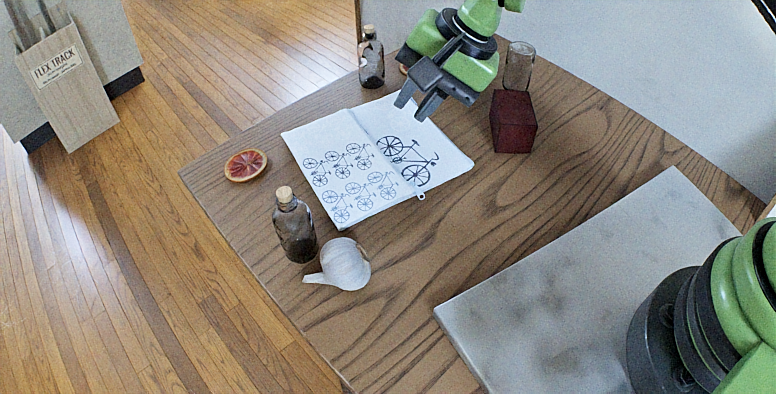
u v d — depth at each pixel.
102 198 1.540
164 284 1.306
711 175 0.556
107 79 1.870
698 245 0.461
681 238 0.468
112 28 1.735
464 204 0.528
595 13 0.618
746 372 0.225
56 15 1.472
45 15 1.431
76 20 1.573
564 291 0.433
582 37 0.664
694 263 0.445
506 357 0.392
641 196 0.510
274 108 1.838
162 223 1.461
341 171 0.544
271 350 1.179
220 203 0.534
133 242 1.409
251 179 0.555
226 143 0.603
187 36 2.308
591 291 0.431
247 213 0.523
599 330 0.403
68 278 1.307
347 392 0.951
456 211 0.521
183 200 1.526
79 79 1.566
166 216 1.480
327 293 0.456
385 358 0.411
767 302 0.231
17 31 1.355
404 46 0.433
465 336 0.407
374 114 0.615
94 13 1.621
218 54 2.149
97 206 1.515
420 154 0.569
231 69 2.048
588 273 0.445
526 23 0.735
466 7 0.401
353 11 2.385
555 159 0.574
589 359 0.385
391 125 0.602
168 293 1.286
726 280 0.277
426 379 0.397
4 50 1.371
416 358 0.411
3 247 1.383
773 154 0.489
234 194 0.543
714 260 0.304
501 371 0.383
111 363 1.126
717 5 0.452
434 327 0.431
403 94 0.481
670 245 0.463
